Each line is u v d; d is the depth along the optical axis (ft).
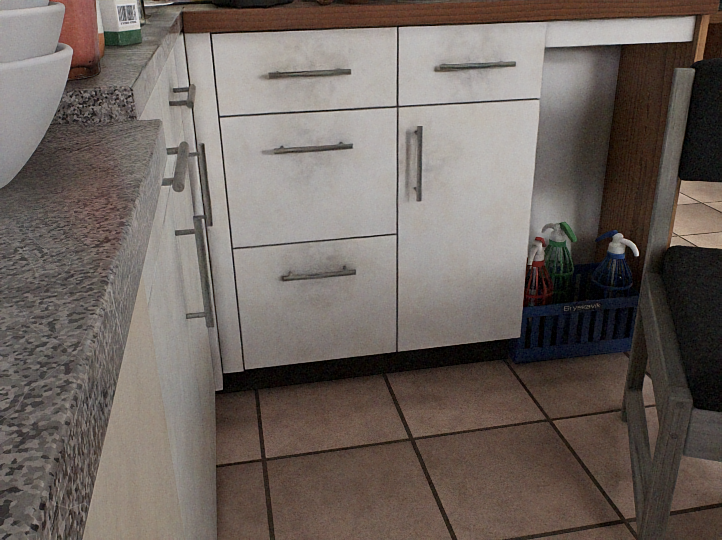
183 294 3.269
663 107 5.677
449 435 5.287
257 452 5.146
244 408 5.659
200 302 4.514
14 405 0.560
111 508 1.115
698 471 4.866
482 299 5.719
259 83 4.704
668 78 5.578
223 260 5.155
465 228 5.433
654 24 5.142
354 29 4.685
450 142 5.131
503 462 4.991
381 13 4.612
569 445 5.162
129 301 0.891
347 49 4.727
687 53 5.323
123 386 1.323
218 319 5.335
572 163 6.543
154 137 1.440
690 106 4.441
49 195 1.078
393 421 5.461
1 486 0.472
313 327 5.518
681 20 5.170
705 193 10.565
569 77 6.204
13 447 0.510
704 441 3.541
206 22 4.428
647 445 4.628
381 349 5.721
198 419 3.438
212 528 3.662
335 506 4.617
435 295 5.618
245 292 5.287
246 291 5.285
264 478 4.892
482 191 5.337
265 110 4.782
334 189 5.101
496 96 5.060
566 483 4.779
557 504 4.596
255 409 5.644
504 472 4.893
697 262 4.449
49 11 0.998
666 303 4.431
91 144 1.385
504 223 5.482
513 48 4.945
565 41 5.062
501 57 4.954
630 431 4.806
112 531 1.106
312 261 5.293
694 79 4.398
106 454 1.117
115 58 2.140
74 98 1.622
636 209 6.197
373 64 4.800
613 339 6.281
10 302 0.733
